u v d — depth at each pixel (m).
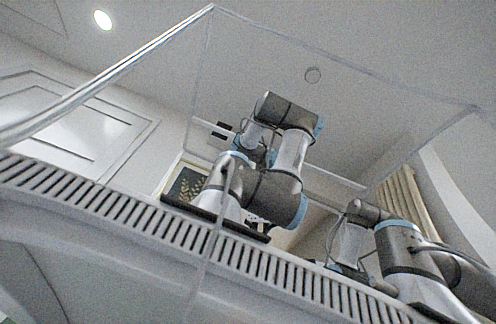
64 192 0.312
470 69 1.555
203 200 0.445
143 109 2.125
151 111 2.139
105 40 1.985
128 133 1.903
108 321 0.764
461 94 1.638
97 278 0.522
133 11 1.783
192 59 1.903
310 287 0.323
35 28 2.095
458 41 1.484
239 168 0.529
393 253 0.529
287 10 1.541
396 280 0.492
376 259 1.638
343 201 2.122
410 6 1.419
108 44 2.001
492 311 0.535
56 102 0.445
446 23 1.445
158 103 2.235
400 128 1.852
